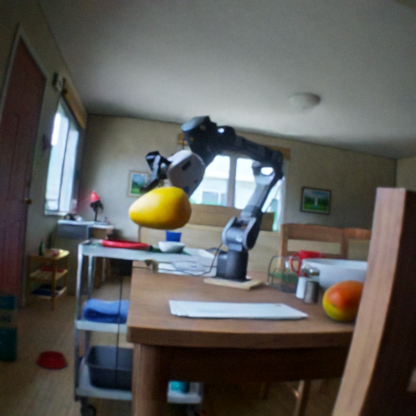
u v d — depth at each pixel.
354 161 6.487
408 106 3.849
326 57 3.070
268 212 2.112
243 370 0.629
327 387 1.924
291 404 1.796
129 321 0.585
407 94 3.515
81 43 3.247
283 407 1.759
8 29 2.025
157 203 0.769
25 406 1.444
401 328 0.195
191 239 2.020
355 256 2.171
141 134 5.914
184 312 0.669
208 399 1.823
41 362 1.934
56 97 3.614
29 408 1.435
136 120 5.906
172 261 1.351
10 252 2.715
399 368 0.198
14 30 2.129
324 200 6.349
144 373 0.587
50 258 3.194
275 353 0.639
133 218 0.809
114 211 5.821
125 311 1.603
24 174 2.923
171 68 3.769
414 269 0.193
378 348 0.196
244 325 0.630
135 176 5.865
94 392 1.437
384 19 2.257
